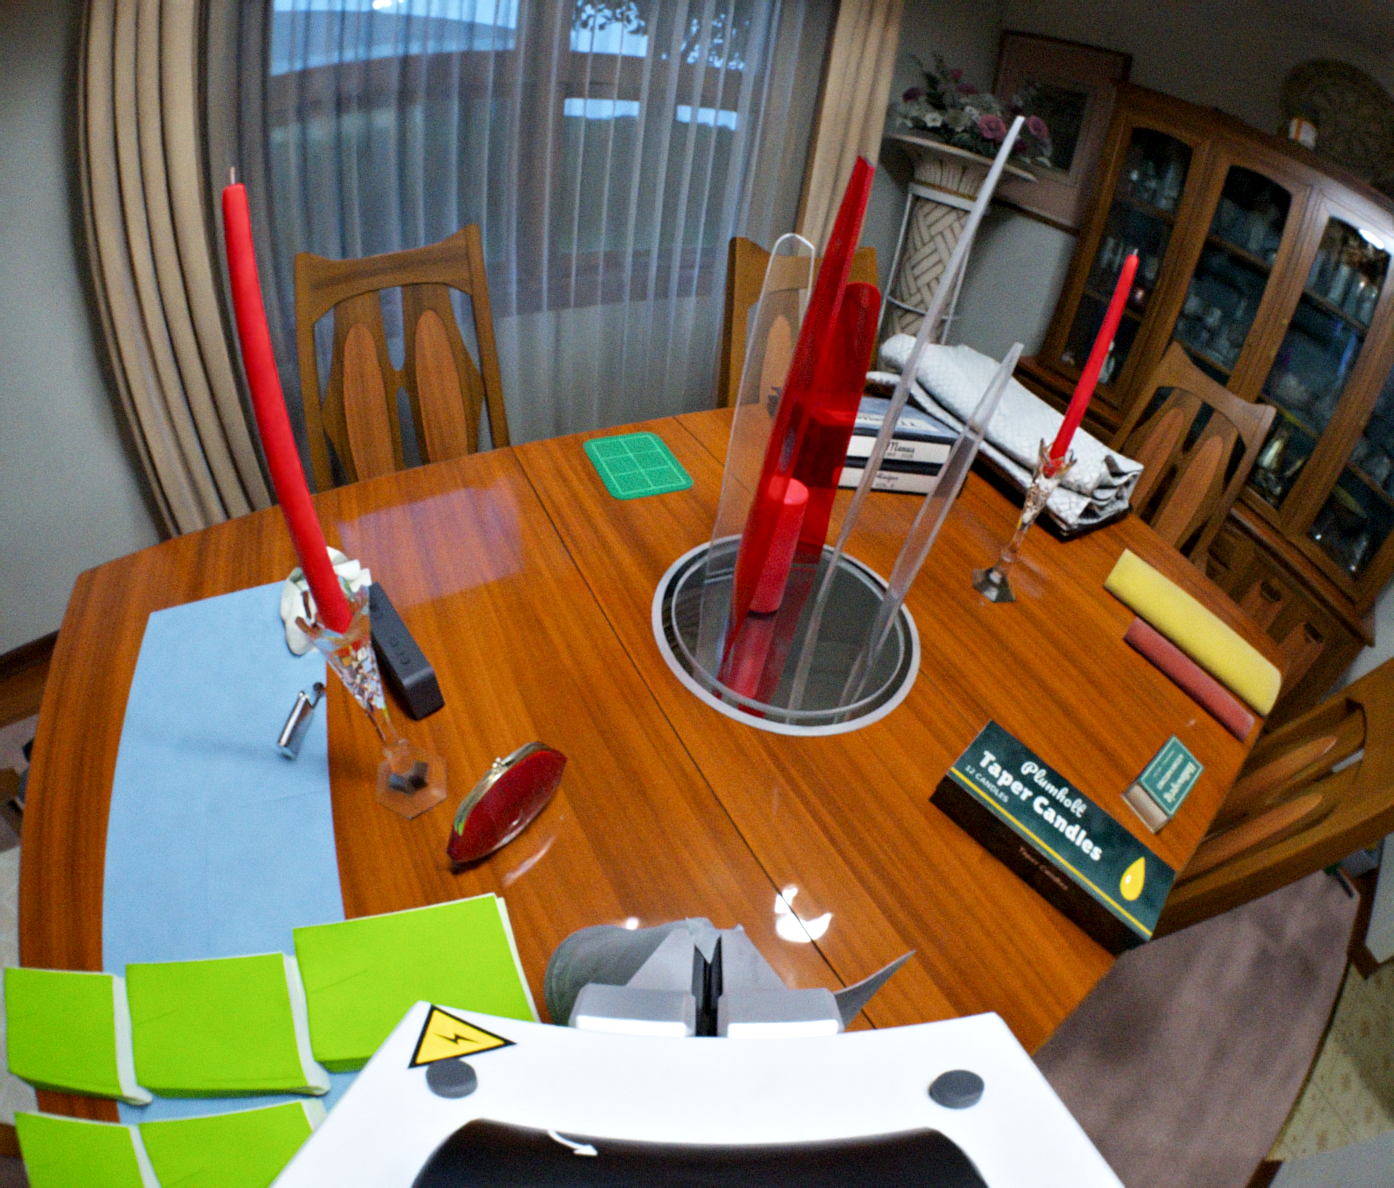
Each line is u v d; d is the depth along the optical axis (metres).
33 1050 0.151
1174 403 1.316
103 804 0.386
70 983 0.222
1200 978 0.985
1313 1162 0.381
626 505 0.867
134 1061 0.206
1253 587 1.376
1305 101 0.770
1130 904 0.428
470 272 0.999
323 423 0.986
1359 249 0.919
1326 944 0.971
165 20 0.434
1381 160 0.638
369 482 0.839
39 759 0.382
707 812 0.537
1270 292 1.083
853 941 0.455
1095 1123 0.755
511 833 0.468
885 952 0.449
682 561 0.785
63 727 0.424
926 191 1.714
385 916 0.379
